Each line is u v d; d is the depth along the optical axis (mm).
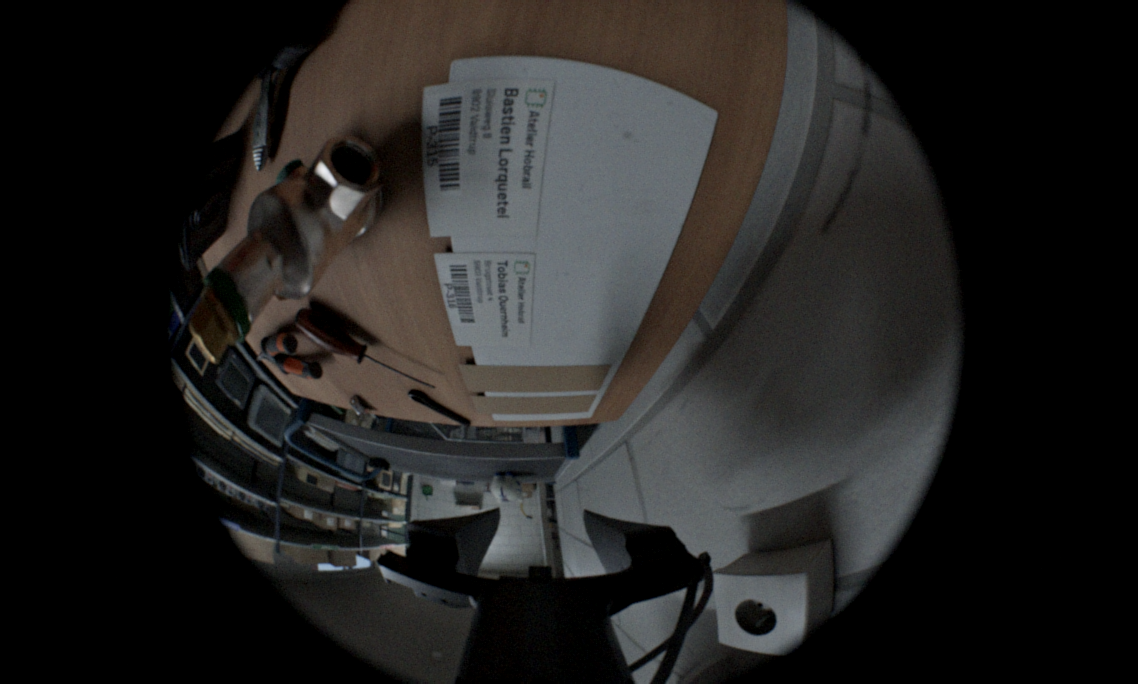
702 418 176
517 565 2728
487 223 101
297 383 191
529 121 70
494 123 68
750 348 132
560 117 70
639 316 160
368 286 118
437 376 195
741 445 126
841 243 57
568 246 116
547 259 120
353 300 122
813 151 56
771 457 96
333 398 222
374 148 64
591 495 476
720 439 149
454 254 109
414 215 95
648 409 275
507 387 206
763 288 120
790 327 99
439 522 79
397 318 141
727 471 132
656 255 125
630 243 118
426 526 70
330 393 212
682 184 95
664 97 63
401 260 111
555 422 298
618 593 57
